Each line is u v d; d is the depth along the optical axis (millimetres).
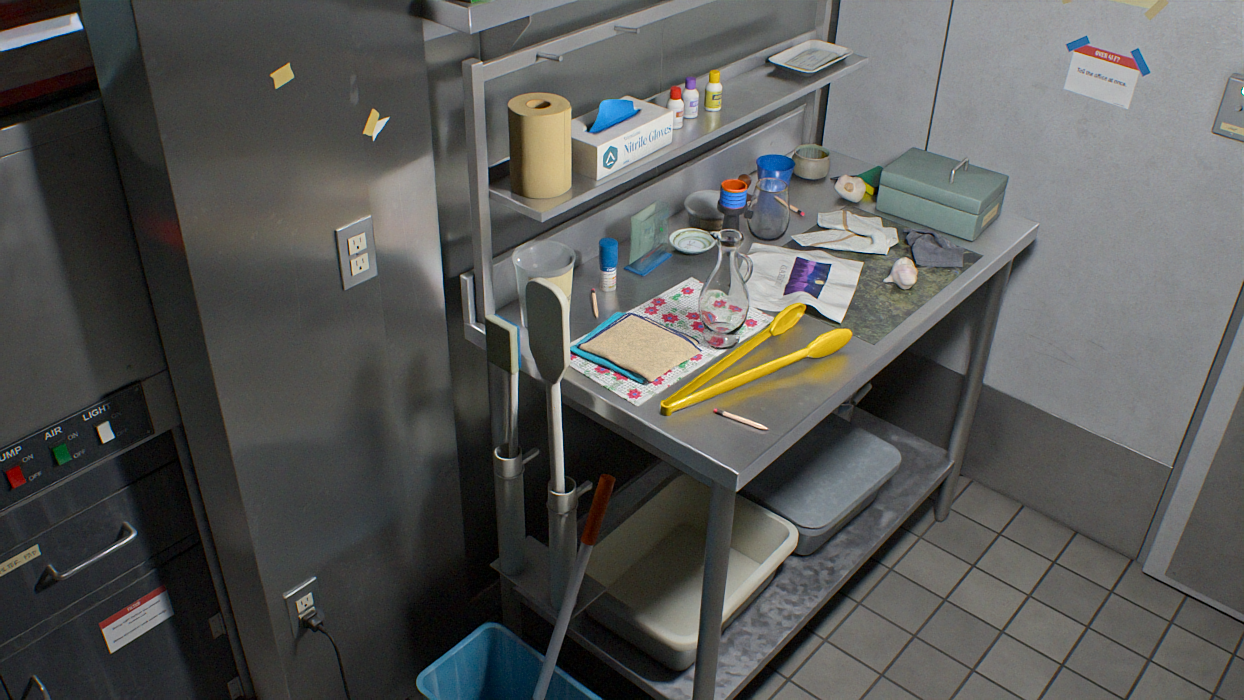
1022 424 2895
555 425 1872
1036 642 2607
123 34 1409
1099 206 2509
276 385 1794
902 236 2369
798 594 2425
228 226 1603
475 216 1921
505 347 1895
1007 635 2623
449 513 2290
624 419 1850
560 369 1779
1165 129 2337
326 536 2027
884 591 2734
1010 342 2820
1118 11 2299
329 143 1686
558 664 2524
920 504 3001
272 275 1701
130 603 1942
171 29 1415
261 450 1823
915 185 2381
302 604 2036
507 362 1910
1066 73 2431
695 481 2531
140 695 2043
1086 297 2626
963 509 2988
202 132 1510
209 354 1666
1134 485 2745
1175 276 2457
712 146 2587
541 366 1812
